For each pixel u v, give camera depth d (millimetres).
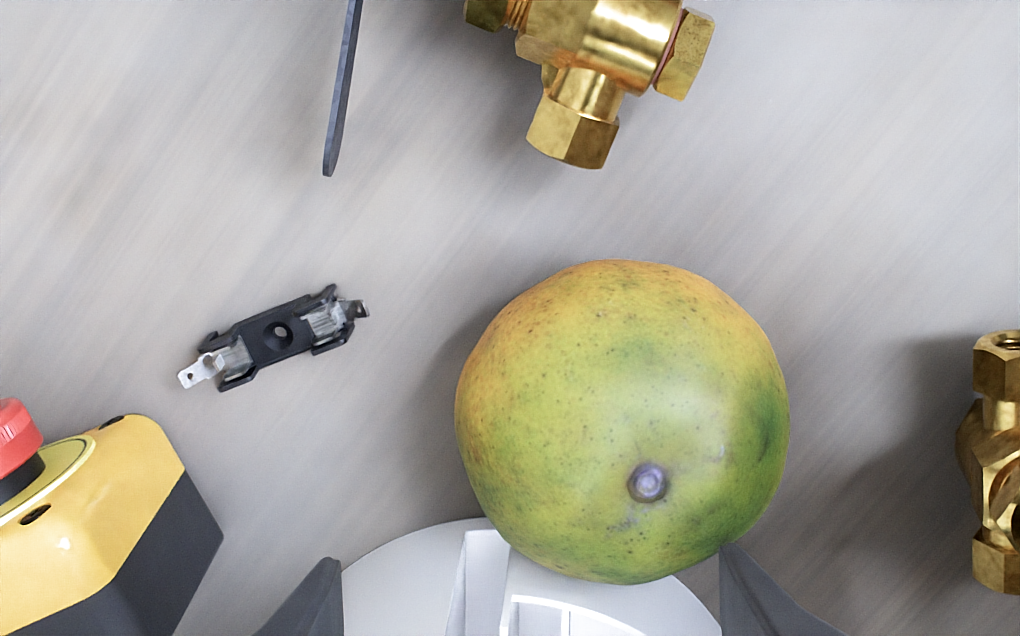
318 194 397
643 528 352
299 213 399
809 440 412
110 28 386
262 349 406
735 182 391
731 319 360
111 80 390
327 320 402
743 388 352
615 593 395
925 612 426
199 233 402
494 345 361
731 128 387
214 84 389
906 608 426
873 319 400
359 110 390
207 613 437
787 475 415
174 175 397
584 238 397
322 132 392
